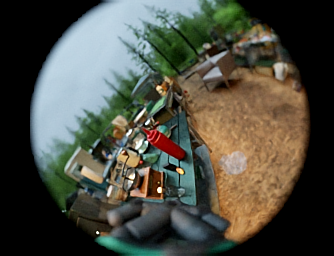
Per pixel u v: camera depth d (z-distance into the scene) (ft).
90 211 0.278
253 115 2.210
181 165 0.924
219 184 1.807
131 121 5.545
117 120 3.831
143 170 0.923
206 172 1.774
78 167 5.734
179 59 37.652
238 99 3.271
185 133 1.299
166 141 0.830
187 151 1.018
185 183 0.708
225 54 2.970
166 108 2.291
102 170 6.726
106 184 7.846
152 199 0.773
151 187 0.724
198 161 2.191
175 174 0.881
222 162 2.256
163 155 1.307
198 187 1.606
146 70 43.473
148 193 0.640
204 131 3.865
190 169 0.799
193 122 4.991
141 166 1.537
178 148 0.941
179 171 0.831
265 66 1.798
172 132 1.601
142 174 0.876
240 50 3.147
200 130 4.116
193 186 0.628
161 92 3.433
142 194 0.623
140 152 1.908
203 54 6.914
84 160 5.459
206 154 2.160
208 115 4.380
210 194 1.278
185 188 0.663
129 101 58.211
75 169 5.195
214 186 1.364
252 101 2.506
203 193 1.402
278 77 1.337
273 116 1.433
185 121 1.531
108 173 2.366
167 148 0.840
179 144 1.226
